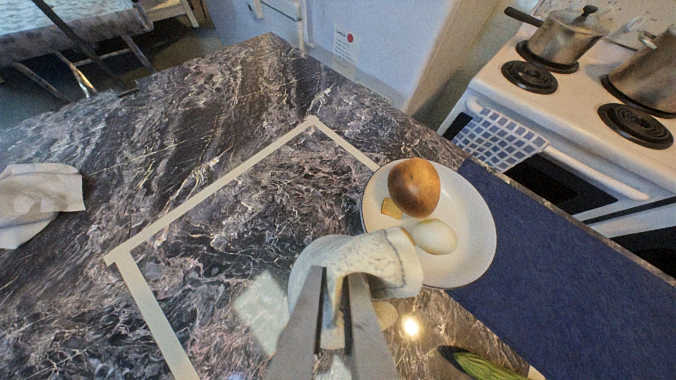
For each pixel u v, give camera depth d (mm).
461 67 1164
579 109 573
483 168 588
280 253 424
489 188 552
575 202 661
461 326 382
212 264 403
